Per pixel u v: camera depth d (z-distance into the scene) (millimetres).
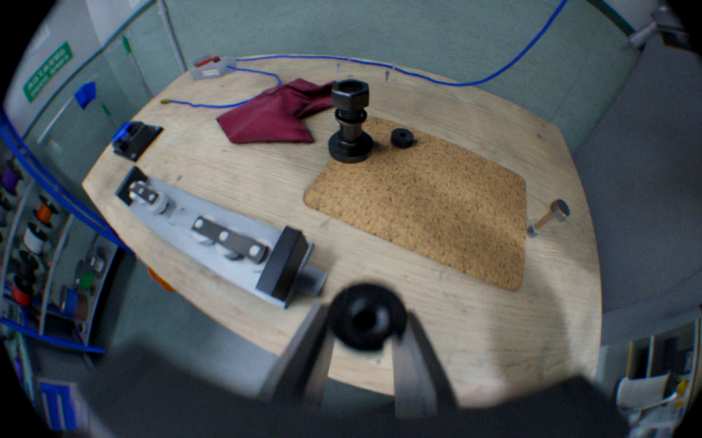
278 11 372
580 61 228
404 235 225
